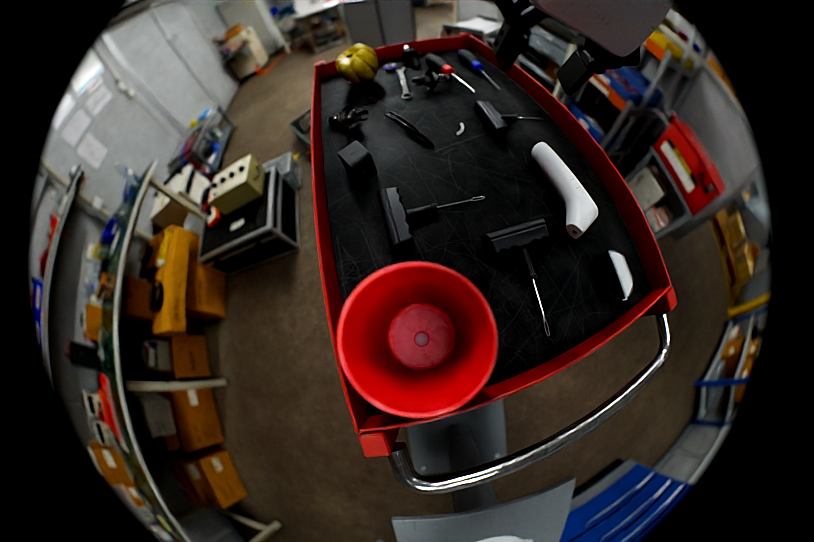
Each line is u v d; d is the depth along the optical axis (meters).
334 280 0.246
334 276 0.250
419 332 0.219
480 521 0.177
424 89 0.369
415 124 0.331
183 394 0.743
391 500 0.692
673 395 0.502
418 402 0.135
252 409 0.933
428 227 0.266
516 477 0.654
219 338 1.107
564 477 0.576
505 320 0.218
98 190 0.510
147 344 0.711
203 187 1.332
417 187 0.287
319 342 1.035
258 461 0.804
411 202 0.280
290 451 0.833
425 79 0.337
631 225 0.215
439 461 0.752
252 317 1.126
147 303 0.756
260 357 1.039
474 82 0.365
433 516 0.201
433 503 0.662
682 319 0.672
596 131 0.928
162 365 0.705
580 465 0.580
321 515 0.652
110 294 0.403
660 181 0.693
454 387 0.140
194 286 0.951
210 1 1.062
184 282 0.834
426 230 0.265
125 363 0.583
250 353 1.053
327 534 0.579
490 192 0.271
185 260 0.874
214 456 0.694
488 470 0.139
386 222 0.253
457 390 0.133
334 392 0.941
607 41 0.057
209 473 0.563
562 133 0.295
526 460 0.133
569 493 0.161
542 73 1.327
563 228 0.241
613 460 0.509
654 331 0.735
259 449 0.837
